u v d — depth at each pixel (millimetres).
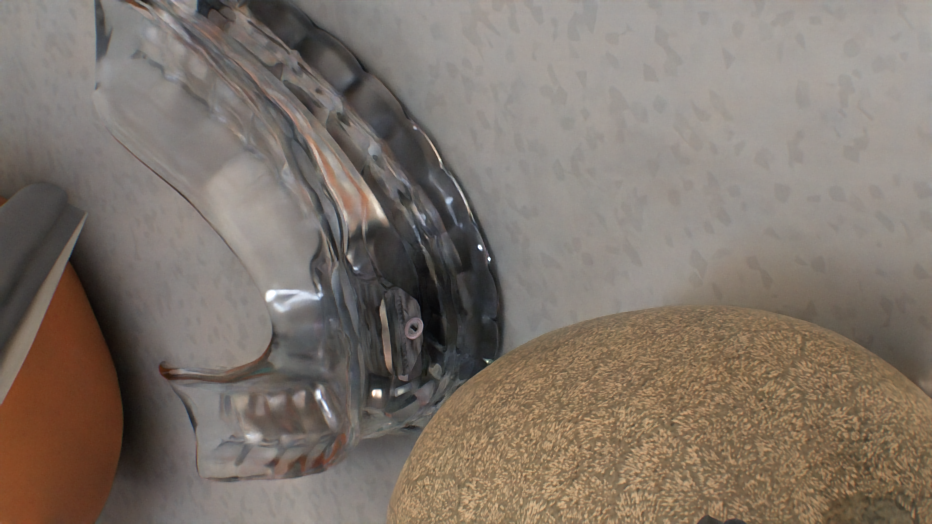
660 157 195
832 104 175
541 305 218
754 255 189
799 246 184
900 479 158
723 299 195
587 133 202
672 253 198
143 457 310
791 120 179
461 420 170
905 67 167
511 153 212
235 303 270
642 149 196
